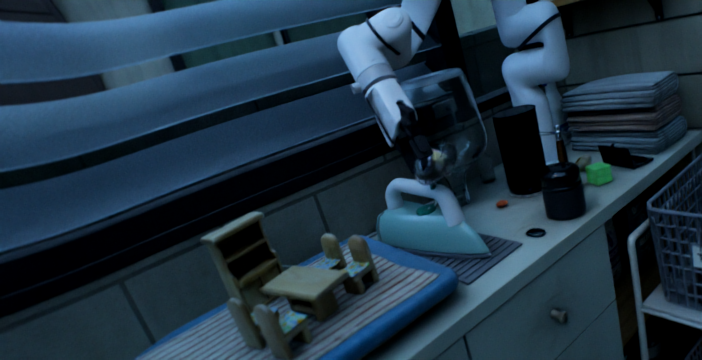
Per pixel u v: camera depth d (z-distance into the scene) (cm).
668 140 108.4
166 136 100.0
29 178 86.4
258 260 78.7
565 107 122.1
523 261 76.4
